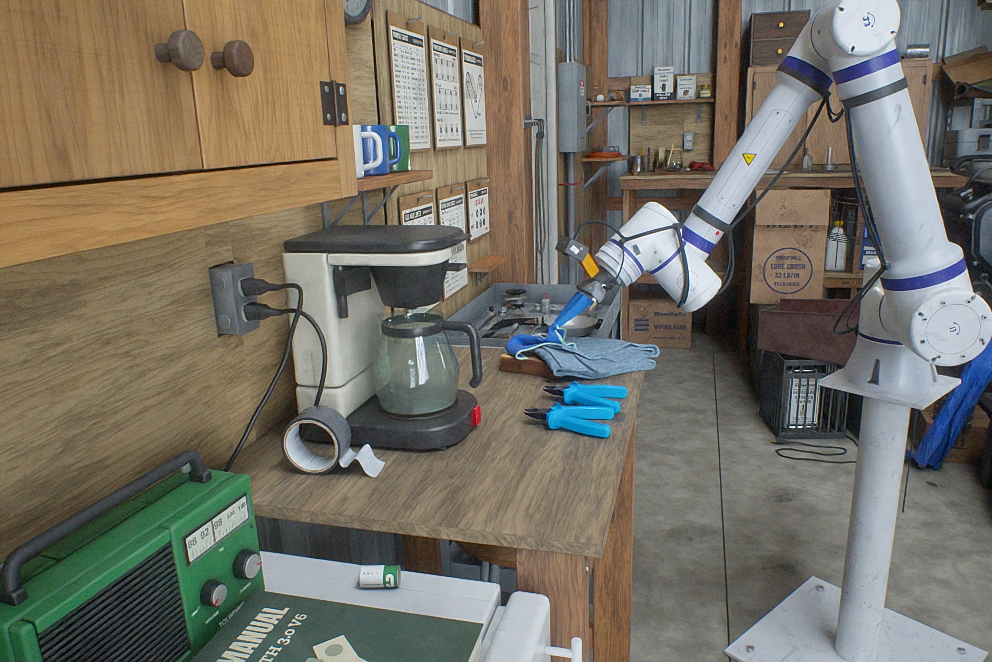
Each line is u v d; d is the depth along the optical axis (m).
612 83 4.849
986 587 2.166
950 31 4.289
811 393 3.325
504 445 1.156
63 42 0.497
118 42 0.546
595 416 1.242
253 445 1.187
